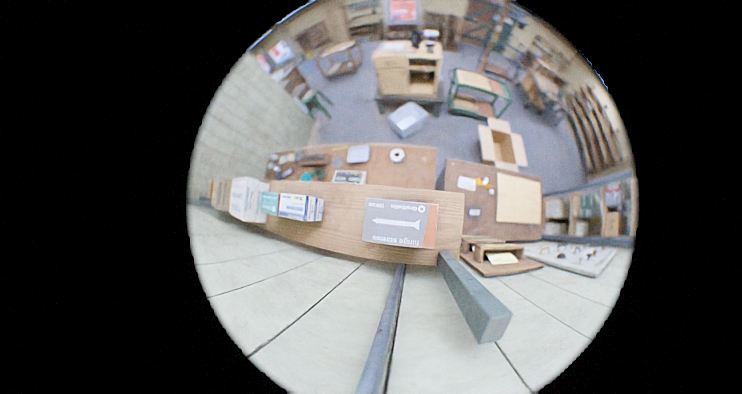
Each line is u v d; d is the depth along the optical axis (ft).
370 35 7.700
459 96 6.489
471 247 2.233
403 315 0.637
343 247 1.287
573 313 0.258
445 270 0.947
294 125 5.069
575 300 0.357
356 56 7.829
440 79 5.689
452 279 0.757
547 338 0.224
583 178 6.718
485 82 4.635
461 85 4.614
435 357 0.331
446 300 0.823
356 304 0.673
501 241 2.075
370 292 0.852
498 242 2.074
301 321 0.369
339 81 7.453
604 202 1.101
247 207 0.961
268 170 3.714
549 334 0.242
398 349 0.375
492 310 0.344
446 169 3.366
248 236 1.017
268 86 2.301
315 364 0.173
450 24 5.786
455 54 7.757
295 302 0.482
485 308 0.364
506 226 3.232
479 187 3.324
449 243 1.287
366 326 0.499
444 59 7.627
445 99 7.137
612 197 0.824
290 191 1.342
